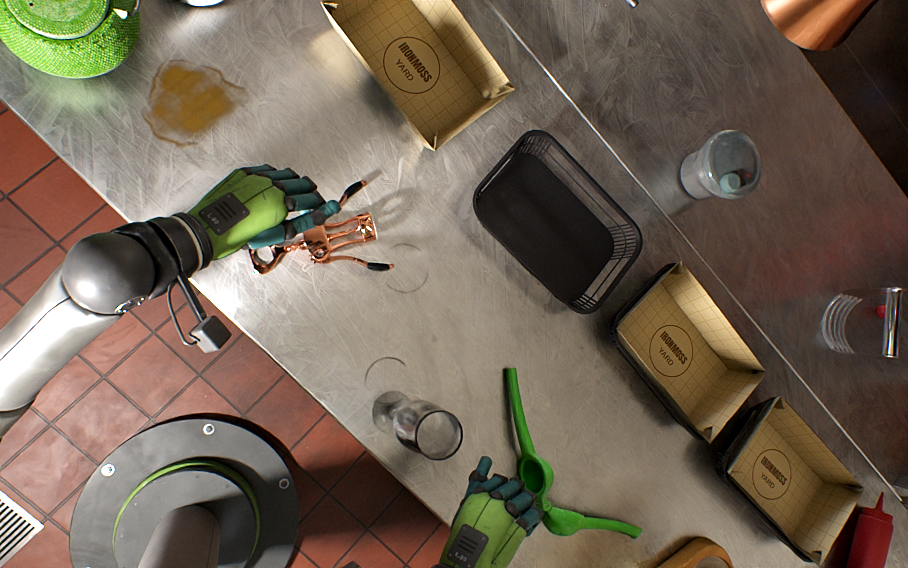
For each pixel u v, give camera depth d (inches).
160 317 63.88
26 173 60.73
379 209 33.84
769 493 41.19
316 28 33.30
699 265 40.68
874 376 45.23
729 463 38.47
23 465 59.20
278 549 64.47
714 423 38.11
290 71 32.71
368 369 33.11
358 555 68.99
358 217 32.09
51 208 61.25
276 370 67.32
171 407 63.71
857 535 42.68
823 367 43.67
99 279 20.56
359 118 33.78
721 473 38.96
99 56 27.09
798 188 43.93
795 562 41.79
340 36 33.55
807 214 44.06
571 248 37.45
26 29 25.66
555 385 36.70
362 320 33.16
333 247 31.93
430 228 34.74
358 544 69.07
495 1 36.94
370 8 34.32
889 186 46.95
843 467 40.68
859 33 100.04
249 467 64.03
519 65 37.21
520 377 35.99
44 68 26.86
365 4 34.03
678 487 39.09
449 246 35.04
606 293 36.09
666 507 38.71
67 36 25.92
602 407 37.65
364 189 33.63
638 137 39.72
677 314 39.66
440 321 34.60
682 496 39.15
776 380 42.21
